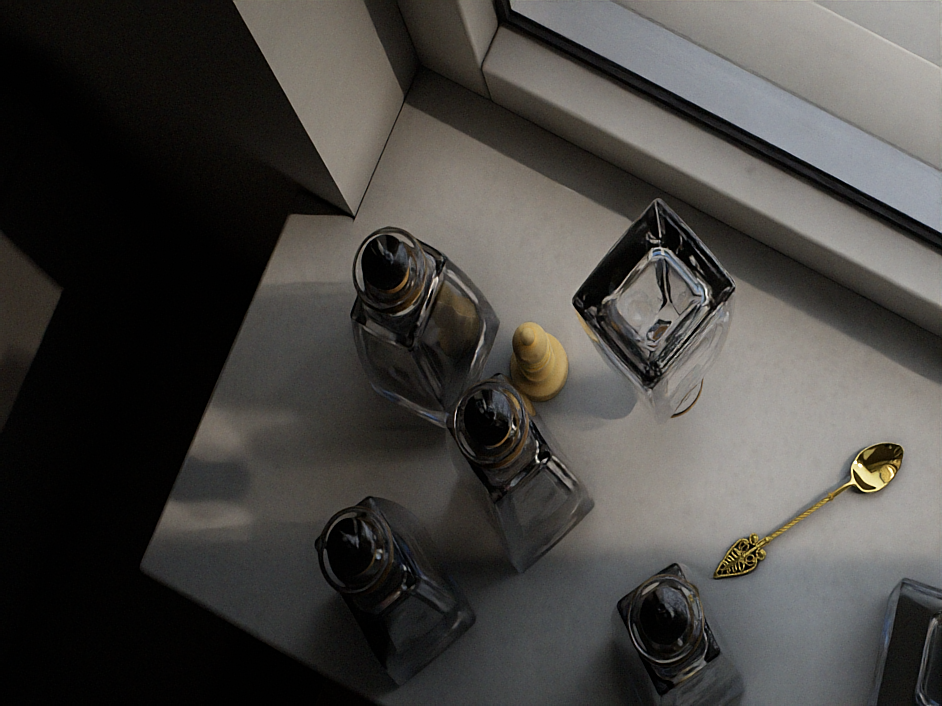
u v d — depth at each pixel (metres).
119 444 1.535
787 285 1.210
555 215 1.217
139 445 1.535
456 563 1.187
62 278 1.374
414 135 1.224
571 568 1.186
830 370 1.202
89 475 1.531
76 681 1.509
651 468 1.195
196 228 1.527
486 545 1.188
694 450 1.196
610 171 1.220
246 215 1.383
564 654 1.179
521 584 1.185
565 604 1.183
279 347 1.206
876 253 1.162
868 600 1.183
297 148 1.134
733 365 1.203
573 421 1.199
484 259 1.213
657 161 1.173
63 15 1.125
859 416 1.199
